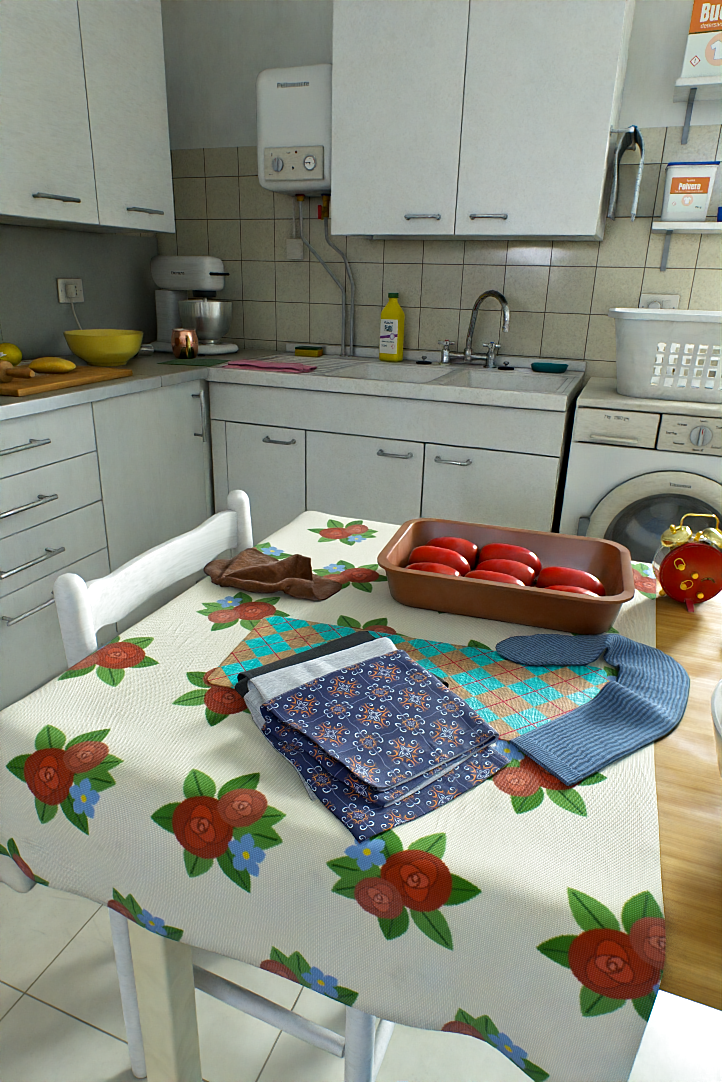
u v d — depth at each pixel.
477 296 2.461
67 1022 1.127
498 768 0.597
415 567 0.905
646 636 0.834
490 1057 1.092
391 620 0.857
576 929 0.454
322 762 0.576
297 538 1.112
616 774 0.598
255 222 2.676
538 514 2.039
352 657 0.726
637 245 2.229
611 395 1.974
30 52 1.802
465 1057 1.091
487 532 1.016
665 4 2.010
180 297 2.670
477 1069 1.074
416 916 0.495
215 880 0.555
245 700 0.675
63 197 1.917
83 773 0.589
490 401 1.966
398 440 2.130
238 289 2.792
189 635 0.809
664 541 0.903
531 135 1.936
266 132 2.284
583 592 0.836
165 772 0.579
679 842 0.528
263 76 2.235
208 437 2.398
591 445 1.950
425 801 0.557
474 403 1.986
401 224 2.142
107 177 2.115
